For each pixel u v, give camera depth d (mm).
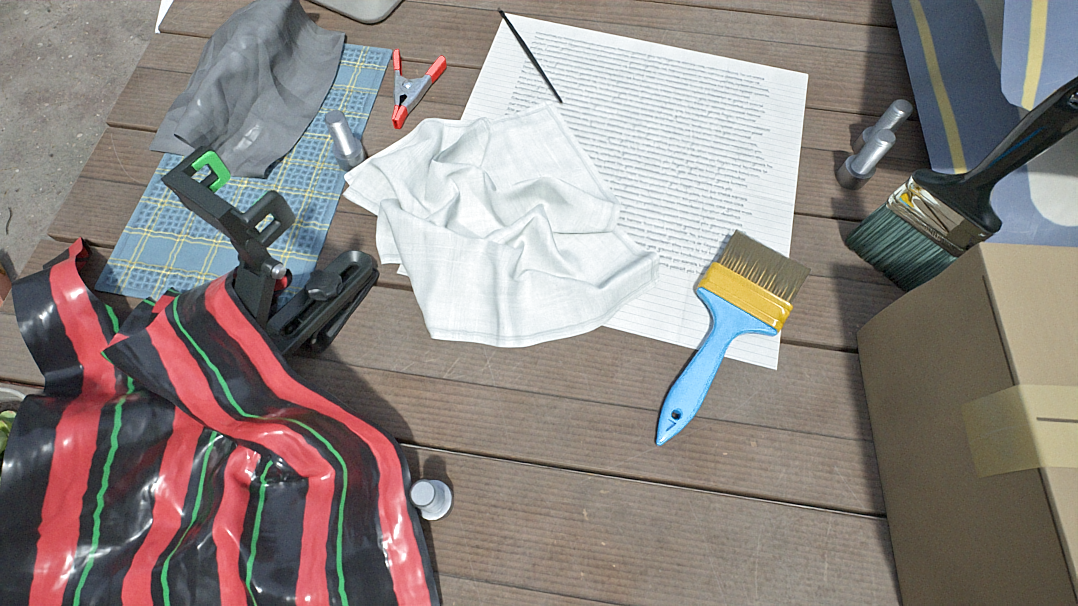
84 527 438
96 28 1703
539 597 440
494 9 695
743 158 606
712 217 576
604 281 537
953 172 560
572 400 501
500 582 444
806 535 458
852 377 511
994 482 357
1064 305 364
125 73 1634
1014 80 435
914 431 435
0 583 424
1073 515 313
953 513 390
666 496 470
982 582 363
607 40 673
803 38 678
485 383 507
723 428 492
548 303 530
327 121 536
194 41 671
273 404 421
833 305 538
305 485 470
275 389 411
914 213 482
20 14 1725
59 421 413
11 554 422
